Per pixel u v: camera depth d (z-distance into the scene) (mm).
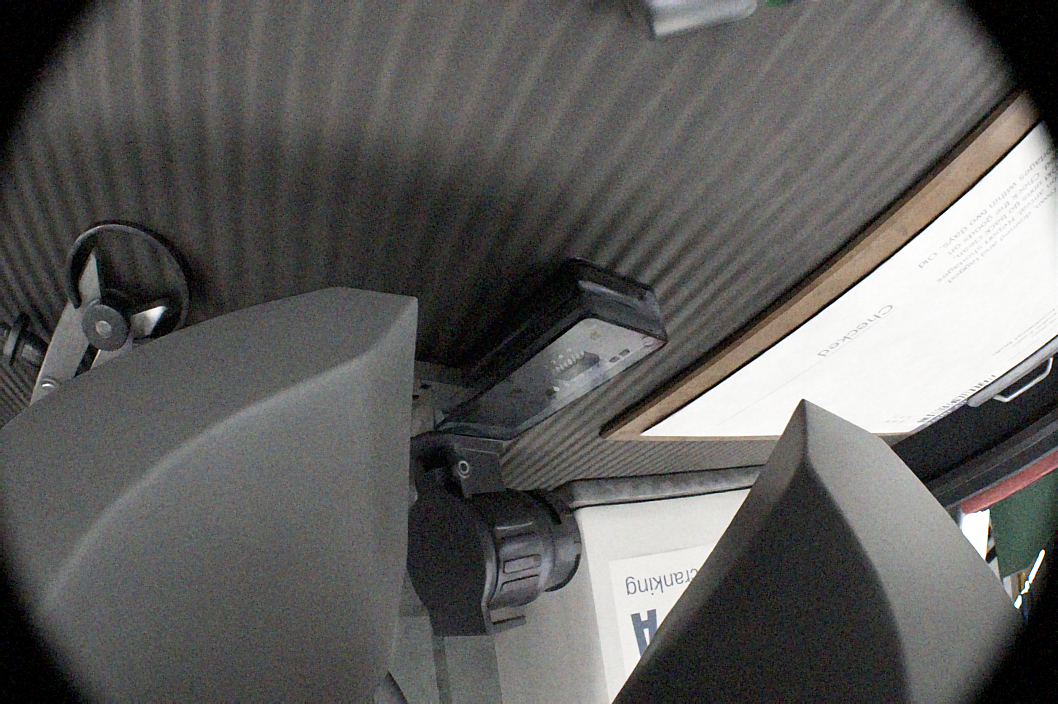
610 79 61
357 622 62
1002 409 326
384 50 53
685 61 59
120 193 60
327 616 53
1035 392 288
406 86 59
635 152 74
